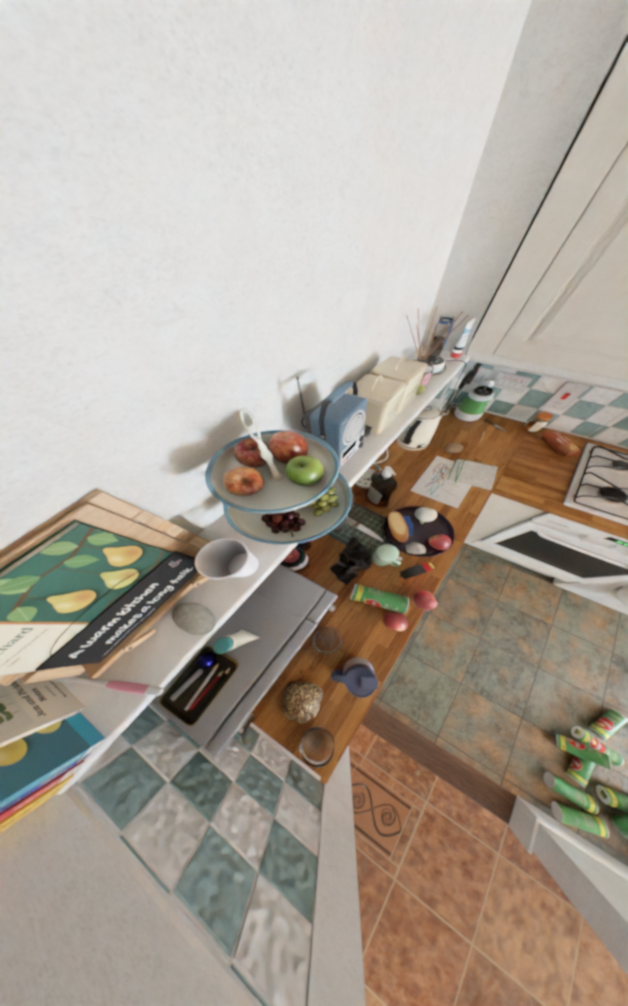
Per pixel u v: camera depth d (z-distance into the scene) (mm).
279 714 693
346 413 489
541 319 726
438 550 931
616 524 961
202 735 494
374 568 904
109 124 179
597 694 1352
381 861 1078
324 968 320
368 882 1050
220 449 411
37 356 216
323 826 503
